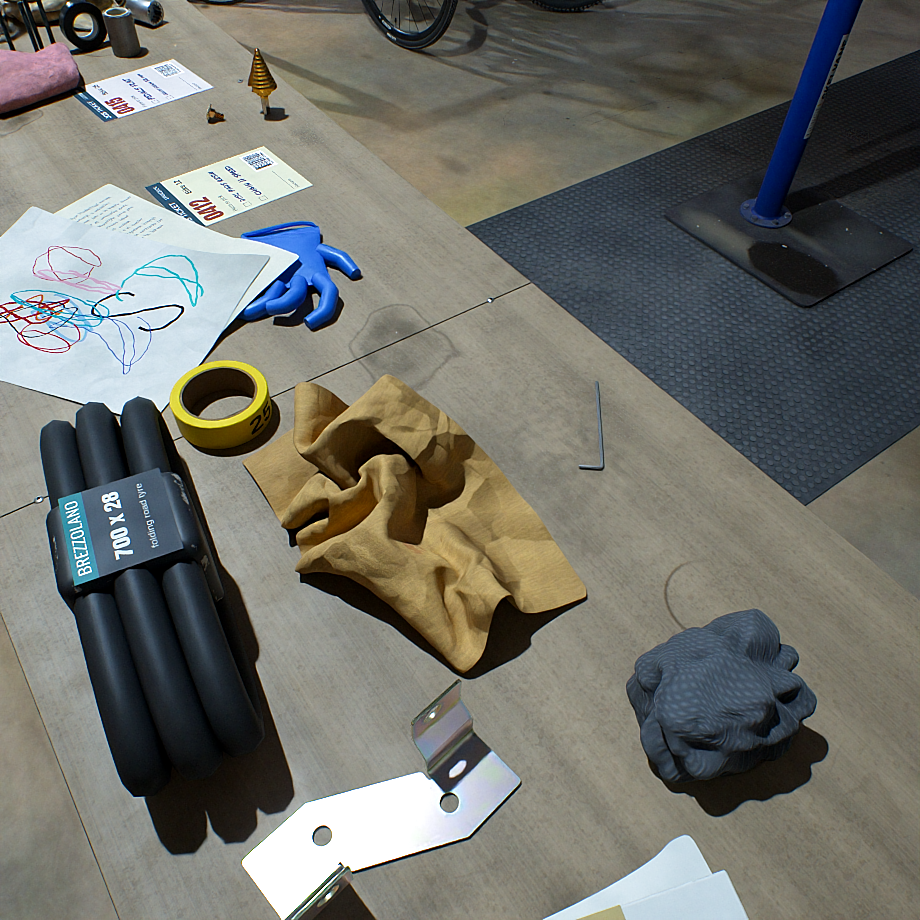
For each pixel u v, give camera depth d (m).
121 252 0.772
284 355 0.685
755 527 0.579
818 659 0.512
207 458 0.608
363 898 0.416
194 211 0.823
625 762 0.466
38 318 0.706
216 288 0.726
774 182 2.510
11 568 0.541
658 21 3.694
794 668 0.507
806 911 0.417
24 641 0.506
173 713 0.403
